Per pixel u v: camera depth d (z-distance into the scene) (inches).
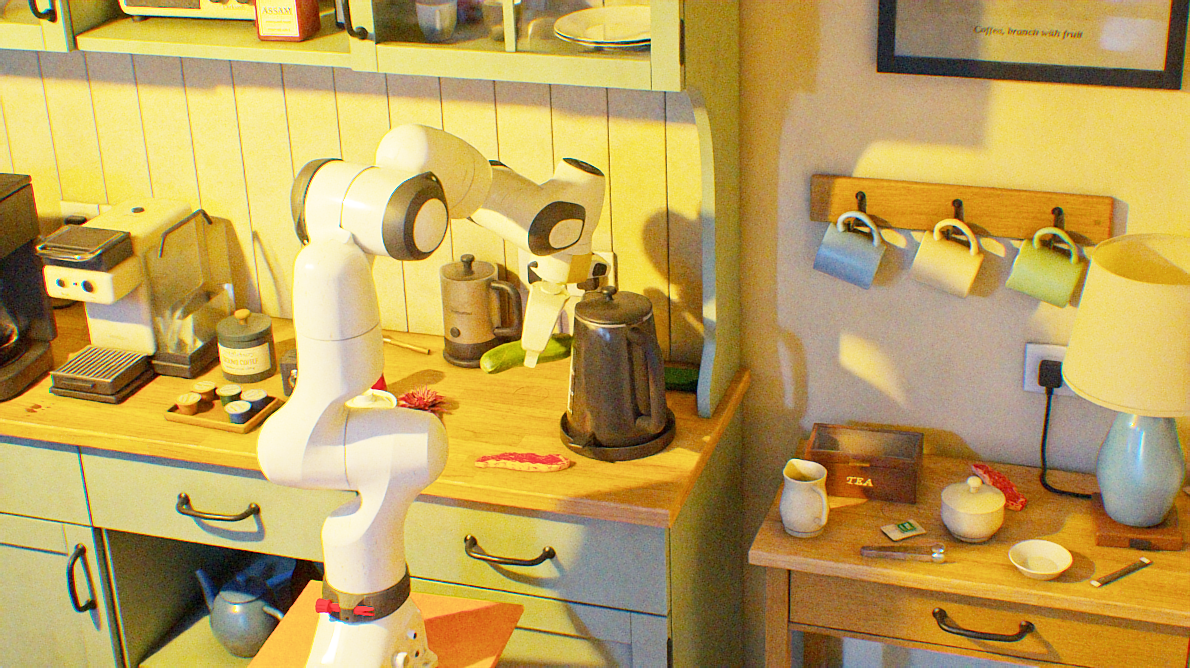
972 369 113.26
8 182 115.23
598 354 104.99
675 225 114.39
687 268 115.38
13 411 115.44
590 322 104.70
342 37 106.99
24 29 109.23
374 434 92.10
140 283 116.53
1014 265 108.92
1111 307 98.24
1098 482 105.58
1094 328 99.48
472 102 115.38
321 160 91.02
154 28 110.39
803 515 106.04
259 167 122.57
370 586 95.26
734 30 107.03
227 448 109.86
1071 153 105.60
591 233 106.31
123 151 125.61
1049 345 110.65
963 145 107.47
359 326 88.84
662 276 116.19
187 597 129.16
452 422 111.93
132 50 108.42
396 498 93.13
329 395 90.16
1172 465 102.81
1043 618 102.97
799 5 107.13
